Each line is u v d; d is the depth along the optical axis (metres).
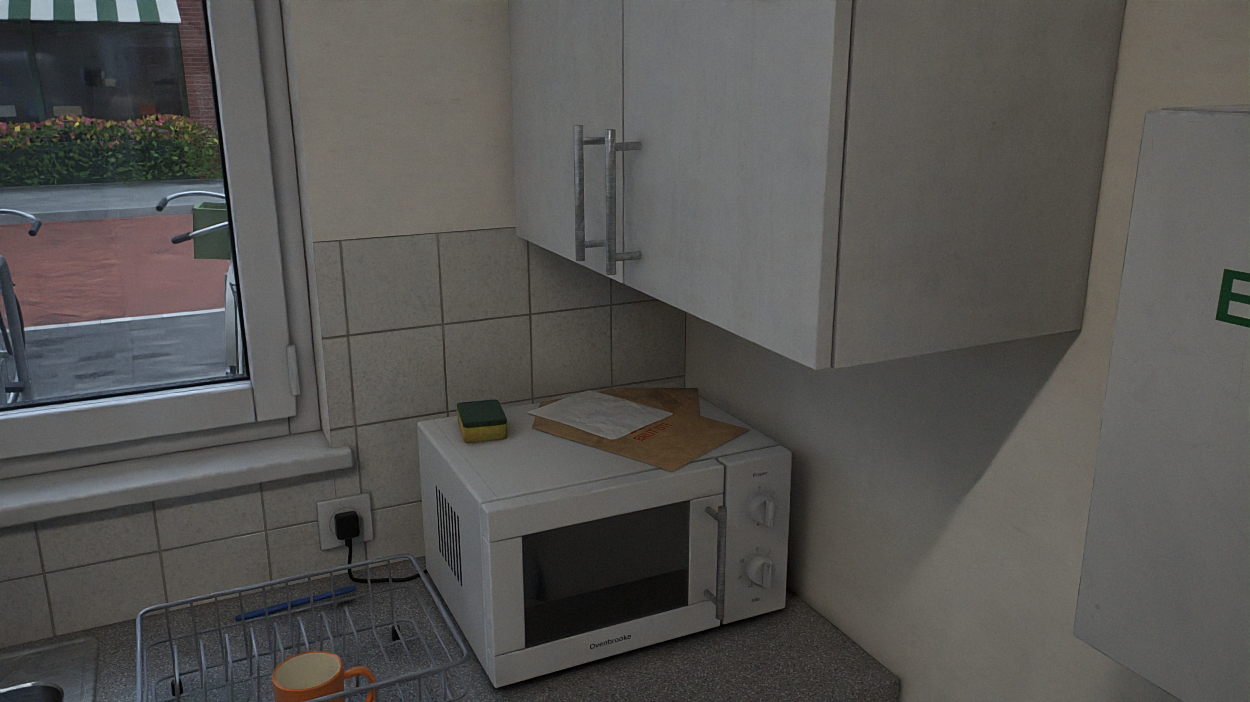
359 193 1.491
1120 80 0.951
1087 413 1.030
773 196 0.913
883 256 0.887
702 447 1.428
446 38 1.489
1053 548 1.093
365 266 1.523
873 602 1.397
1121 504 0.828
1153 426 0.792
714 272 1.028
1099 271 0.997
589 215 1.304
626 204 1.198
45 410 1.452
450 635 1.453
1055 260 0.981
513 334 1.657
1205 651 0.777
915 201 0.887
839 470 1.431
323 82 1.431
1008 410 1.127
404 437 1.619
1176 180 0.749
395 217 1.523
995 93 0.895
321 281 1.500
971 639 1.228
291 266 1.558
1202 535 0.766
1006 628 1.172
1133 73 0.938
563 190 1.375
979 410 1.167
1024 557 1.133
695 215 1.049
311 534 1.593
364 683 1.343
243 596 1.563
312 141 1.444
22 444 1.440
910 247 0.898
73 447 1.470
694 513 1.374
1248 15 0.838
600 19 1.201
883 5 0.820
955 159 0.894
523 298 1.648
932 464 1.252
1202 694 0.784
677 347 1.802
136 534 1.478
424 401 1.619
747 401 1.638
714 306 1.036
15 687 1.344
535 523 1.269
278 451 1.559
